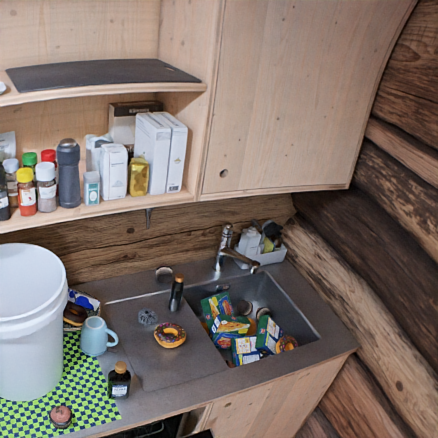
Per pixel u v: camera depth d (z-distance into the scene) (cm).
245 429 157.6
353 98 100.5
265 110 97.3
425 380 115.6
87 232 146.2
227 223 154.1
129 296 157.0
